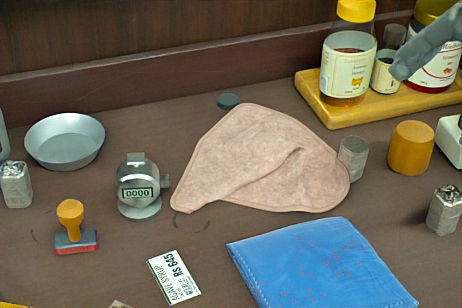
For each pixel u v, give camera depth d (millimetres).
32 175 751
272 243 660
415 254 668
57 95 808
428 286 636
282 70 903
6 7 737
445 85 869
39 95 800
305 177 753
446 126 773
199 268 649
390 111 837
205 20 835
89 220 697
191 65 848
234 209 714
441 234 687
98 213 706
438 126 788
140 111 849
